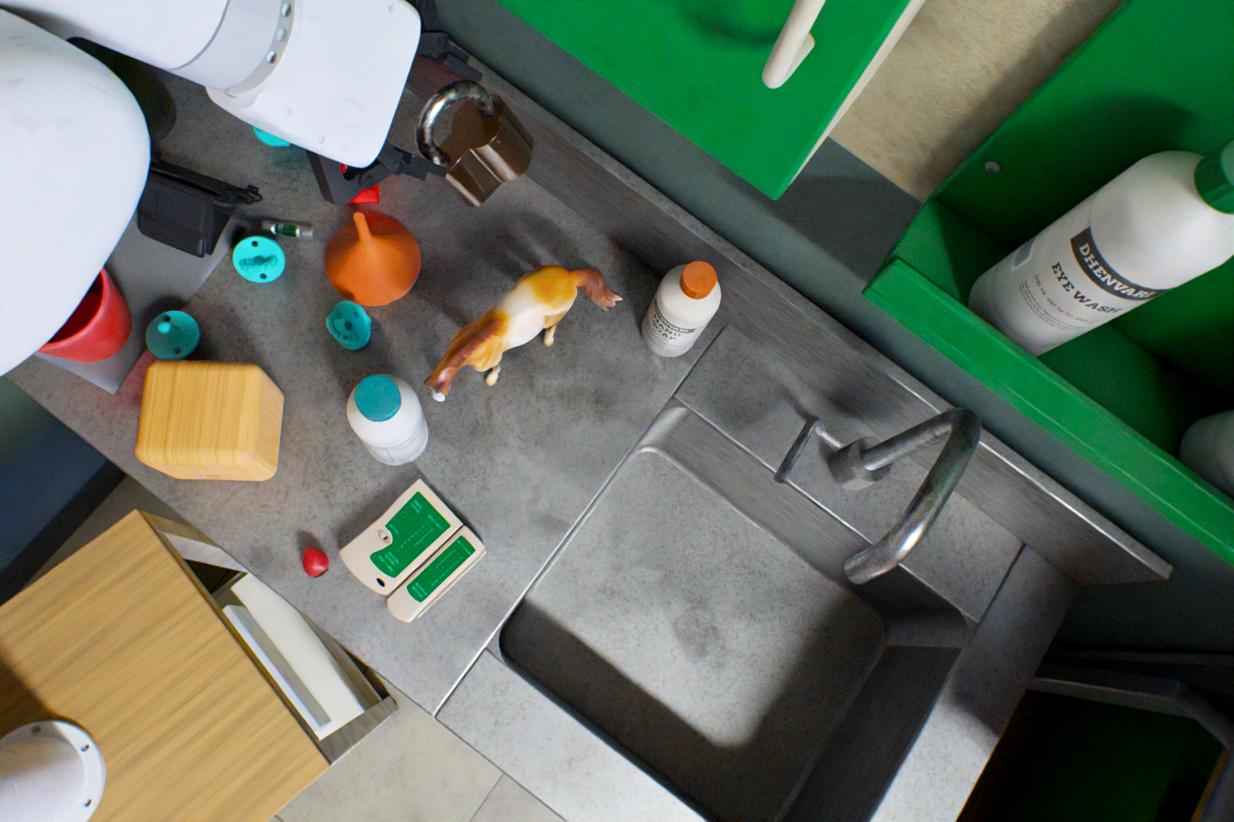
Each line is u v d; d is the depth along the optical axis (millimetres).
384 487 844
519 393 884
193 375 749
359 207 915
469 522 846
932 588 884
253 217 898
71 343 752
